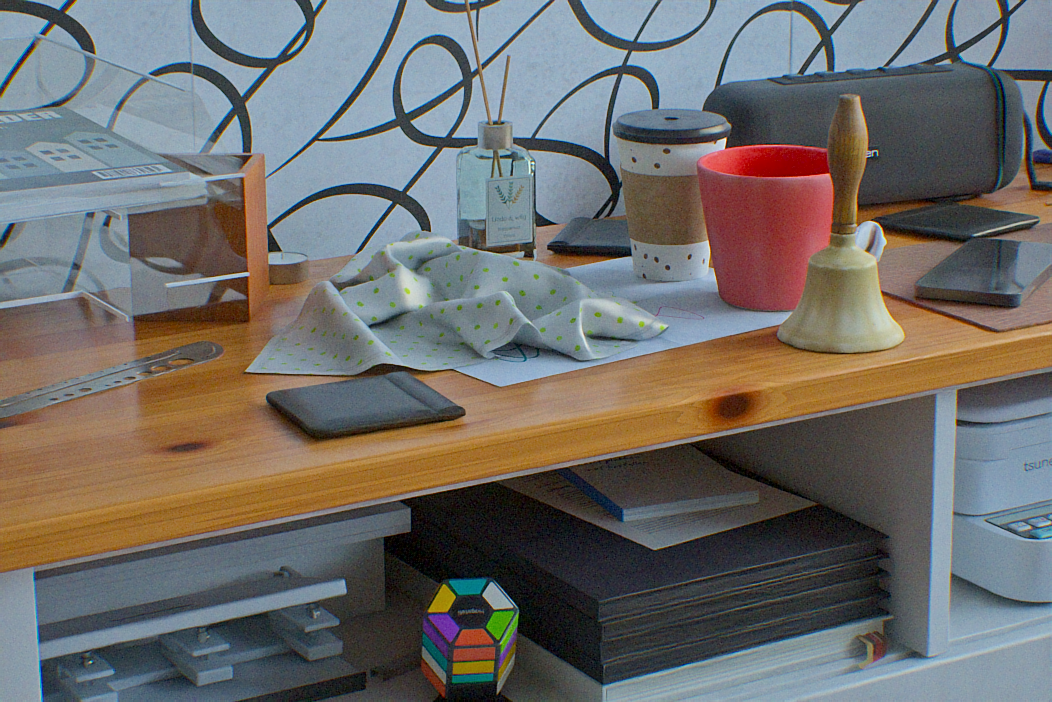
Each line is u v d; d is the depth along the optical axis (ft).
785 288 5.843
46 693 5.572
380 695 5.707
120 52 6.142
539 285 5.813
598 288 6.093
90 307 5.988
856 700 5.774
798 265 5.824
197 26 6.226
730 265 5.869
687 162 6.035
